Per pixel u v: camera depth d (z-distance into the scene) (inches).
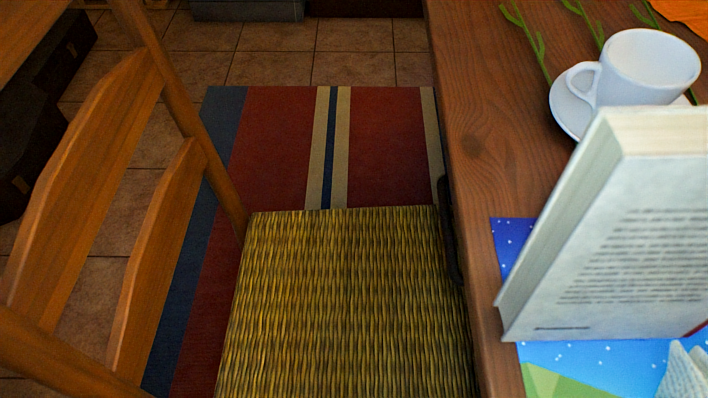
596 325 12.98
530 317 12.44
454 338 25.82
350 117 64.79
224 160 59.59
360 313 26.79
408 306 27.06
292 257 29.21
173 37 78.16
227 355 25.26
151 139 62.40
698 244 9.61
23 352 12.43
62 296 14.32
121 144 17.85
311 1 79.53
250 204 54.98
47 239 13.84
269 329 26.19
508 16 25.02
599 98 18.52
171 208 21.47
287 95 67.93
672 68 18.11
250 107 66.24
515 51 23.58
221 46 76.41
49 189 14.05
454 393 23.95
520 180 18.03
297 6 78.61
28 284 13.04
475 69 22.62
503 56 23.31
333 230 30.52
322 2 79.65
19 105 58.81
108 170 16.96
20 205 53.89
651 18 24.48
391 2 79.47
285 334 26.00
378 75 71.24
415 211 31.50
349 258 29.15
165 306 46.68
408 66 72.69
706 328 14.12
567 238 9.45
